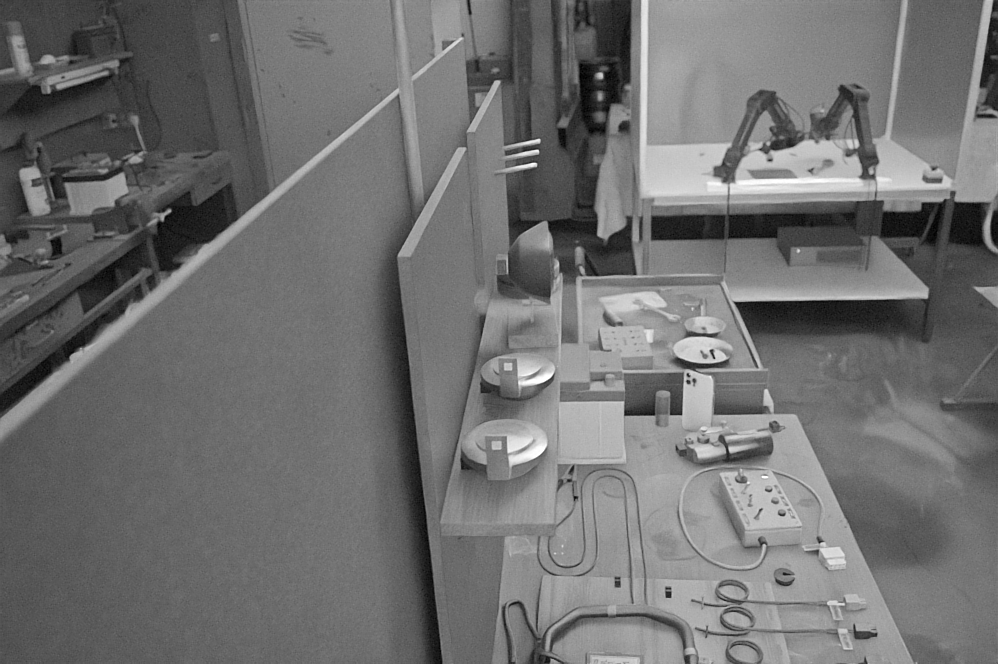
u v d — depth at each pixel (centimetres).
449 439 88.7
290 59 216.6
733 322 220.8
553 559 144.2
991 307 304.2
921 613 244.1
